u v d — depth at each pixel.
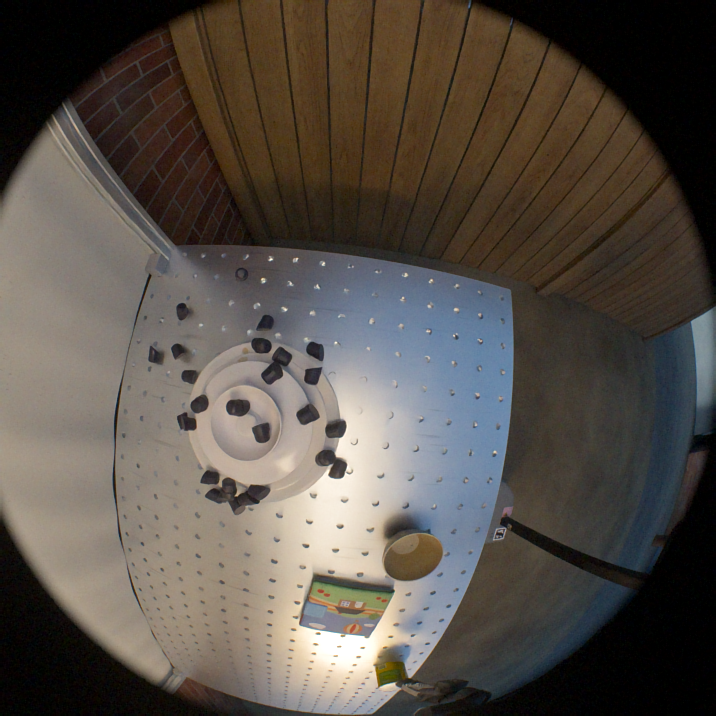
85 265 0.298
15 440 0.128
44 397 0.229
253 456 0.365
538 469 1.075
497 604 0.892
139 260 0.462
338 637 0.349
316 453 0.416
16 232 0.088
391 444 0.443
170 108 0.370
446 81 0.367
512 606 0.872
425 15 0.136
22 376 0.170
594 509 0.988
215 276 0.509
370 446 0.442
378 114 0.541
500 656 0.693
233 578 0.382
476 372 0.468
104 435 0.399
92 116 0.136
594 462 1.062
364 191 0.886
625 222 0.479
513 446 1.104
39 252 0.167
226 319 0.485
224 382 0.404
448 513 0.416
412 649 0.332
